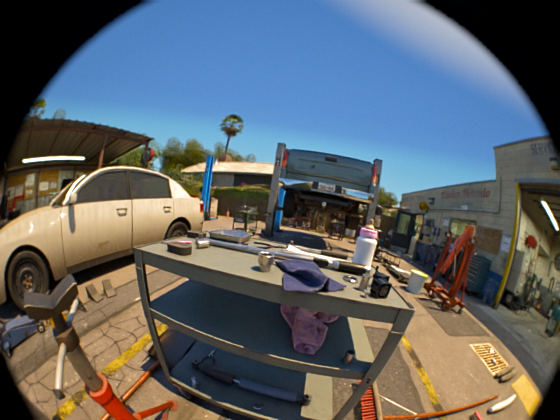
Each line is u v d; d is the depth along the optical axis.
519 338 0.906
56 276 0.784
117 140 2.743
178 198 2.632
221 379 0.674
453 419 0.459
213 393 0.619
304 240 6.121
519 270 1.839
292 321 0.593
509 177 1.493
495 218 2.288
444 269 2.149
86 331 0.734
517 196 1.354
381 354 0.364
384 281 0.379
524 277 1.732
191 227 3.152
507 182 1.615
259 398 0.646
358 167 2.760
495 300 2.118
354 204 3.724
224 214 10.930
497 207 2.167
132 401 0.506
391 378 0.949
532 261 1.749
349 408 0.444
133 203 1.750
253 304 0.672
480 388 0.579
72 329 0.142
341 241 7.570
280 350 0.458
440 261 2.450
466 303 2.374
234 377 0.706
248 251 0.604
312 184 2.975
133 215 1.785
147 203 1.993
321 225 9.544
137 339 0.927
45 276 0.620
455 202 4.089
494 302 2.139
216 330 0.489
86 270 1.479
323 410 0.609
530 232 1.693
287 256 0.557
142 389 0.605
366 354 0.465
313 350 0.439
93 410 0.303
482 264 2.527
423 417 0.576
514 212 1.555
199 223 3.368
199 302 0.612
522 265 1.730
